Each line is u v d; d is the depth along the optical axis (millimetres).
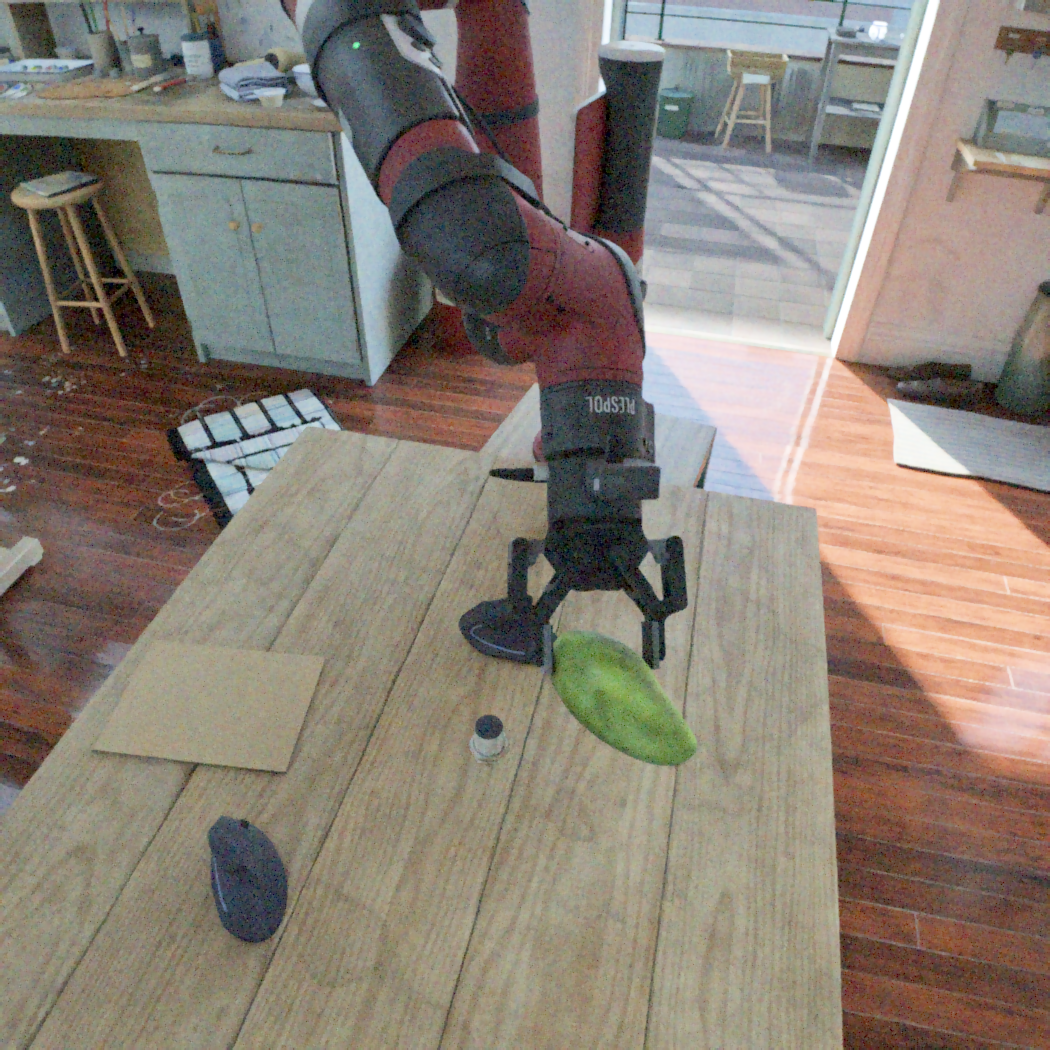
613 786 762
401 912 665
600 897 679
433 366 2823
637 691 537
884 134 2545
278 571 976
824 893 683
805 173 4731
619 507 571
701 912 670
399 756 782
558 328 564
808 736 809
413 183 500
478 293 502
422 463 1152
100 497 2229
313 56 578
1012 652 1858
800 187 4514
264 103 2161
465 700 836
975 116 2317
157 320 3069
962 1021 1242
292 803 740
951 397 2704
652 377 2798
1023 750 1648
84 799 734
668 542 601
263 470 2333
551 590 577
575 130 863
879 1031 1234
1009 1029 1231
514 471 594
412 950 641
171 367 2791
